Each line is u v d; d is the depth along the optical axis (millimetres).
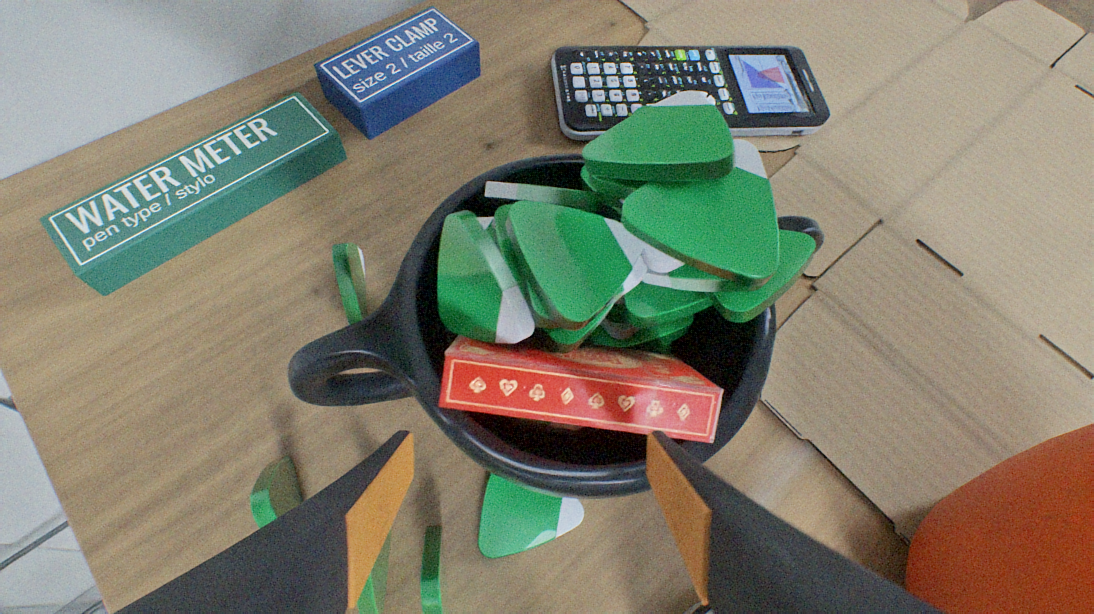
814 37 431
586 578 244
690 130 175
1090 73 436
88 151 332
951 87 415
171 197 293
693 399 177
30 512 560
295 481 247
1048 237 353
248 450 258
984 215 357
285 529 93
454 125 364
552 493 189
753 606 84
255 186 307
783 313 315
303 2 371
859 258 334
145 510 243
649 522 257
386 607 233
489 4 425
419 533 247
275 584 78
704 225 168
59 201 314
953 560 208
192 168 302
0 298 284
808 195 354
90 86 323
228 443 259
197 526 242
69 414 260
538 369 174
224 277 299
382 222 324
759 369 205
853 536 261
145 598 74
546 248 182
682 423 177
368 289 302
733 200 170
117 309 286
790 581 79
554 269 178
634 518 257
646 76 375
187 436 259
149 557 235
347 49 350
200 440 259
